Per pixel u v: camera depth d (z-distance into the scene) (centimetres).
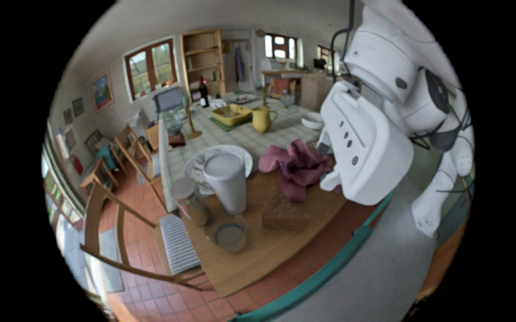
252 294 66.6
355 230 89.4
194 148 63.1
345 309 15.2
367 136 9.7
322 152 22.7
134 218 107.7
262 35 236.8
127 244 81.5
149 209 119.5
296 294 51.1
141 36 100.6
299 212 28.9
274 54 305.1
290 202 31.2
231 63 252.4
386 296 12.3
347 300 17.2
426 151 65.5
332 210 35.4
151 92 195.9
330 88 213.4
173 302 52.2
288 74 272.5
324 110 21.7
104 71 87.5
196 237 31.2
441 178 15.9
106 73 93.5
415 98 8.6
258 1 115.2
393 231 27.9
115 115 152.3
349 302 16.5
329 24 185.4
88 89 75.0
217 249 29.1
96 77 78.2
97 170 93.1
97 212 24.5
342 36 253.0
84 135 90.2
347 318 12.6
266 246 29.7
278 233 32.1
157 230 58.9
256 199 40.5
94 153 113.2
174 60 190.1
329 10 112.0
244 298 64.0
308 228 32.3
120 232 32.2
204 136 72.2
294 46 320.5
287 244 29.6
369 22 5.1
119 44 75.2
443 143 7.8
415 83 7.5
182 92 225.4
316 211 35.9
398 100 9.1
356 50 8.3
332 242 91.5
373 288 16.8
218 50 201.4
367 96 258.9
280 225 31.0
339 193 39.6
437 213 16.4
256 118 64.3
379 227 30.9
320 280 55.4
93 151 110.9
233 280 23.2
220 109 88.4
